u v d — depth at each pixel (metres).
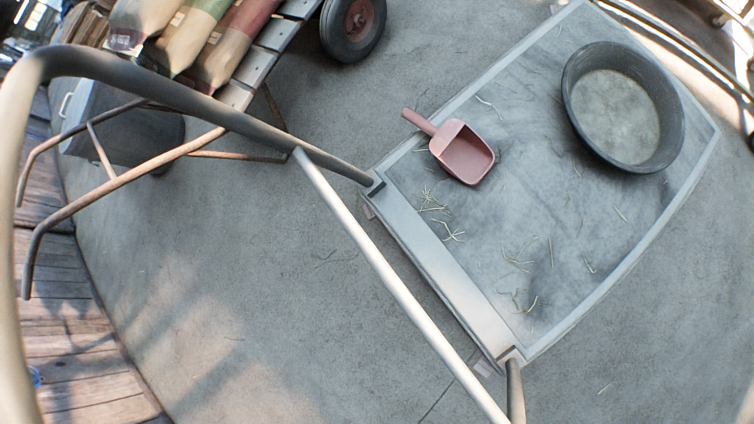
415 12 1.065
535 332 0.584
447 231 0.688
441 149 0.635
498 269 0.636
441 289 0.677
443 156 0.713
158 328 1.317
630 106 0.555
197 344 1.199
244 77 0.829
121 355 1.370
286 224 1.110
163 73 0.661
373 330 0.942
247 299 1.127
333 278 1.016
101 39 1.623
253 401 1.058
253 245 1.151
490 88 0.697
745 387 0.374
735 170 0.544
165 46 0.621
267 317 1.084
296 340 1.030
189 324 1.231
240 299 1.140
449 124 0.637
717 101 0.586
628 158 0.549
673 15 0.665
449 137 0.633
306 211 1.089
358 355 0.946
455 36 0.992
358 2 0.896
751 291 0.457
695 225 0.612
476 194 0.677
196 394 1.173
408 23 1.067
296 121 1.168
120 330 1.473
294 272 1.070
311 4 0.789
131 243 1.499
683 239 0.628
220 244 1.216
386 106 1.043
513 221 0.639
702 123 0.467
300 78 1.200
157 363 1.299
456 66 0.975
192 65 0.760
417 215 0.720
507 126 0.671
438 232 0.695
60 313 1.227
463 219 0.679
